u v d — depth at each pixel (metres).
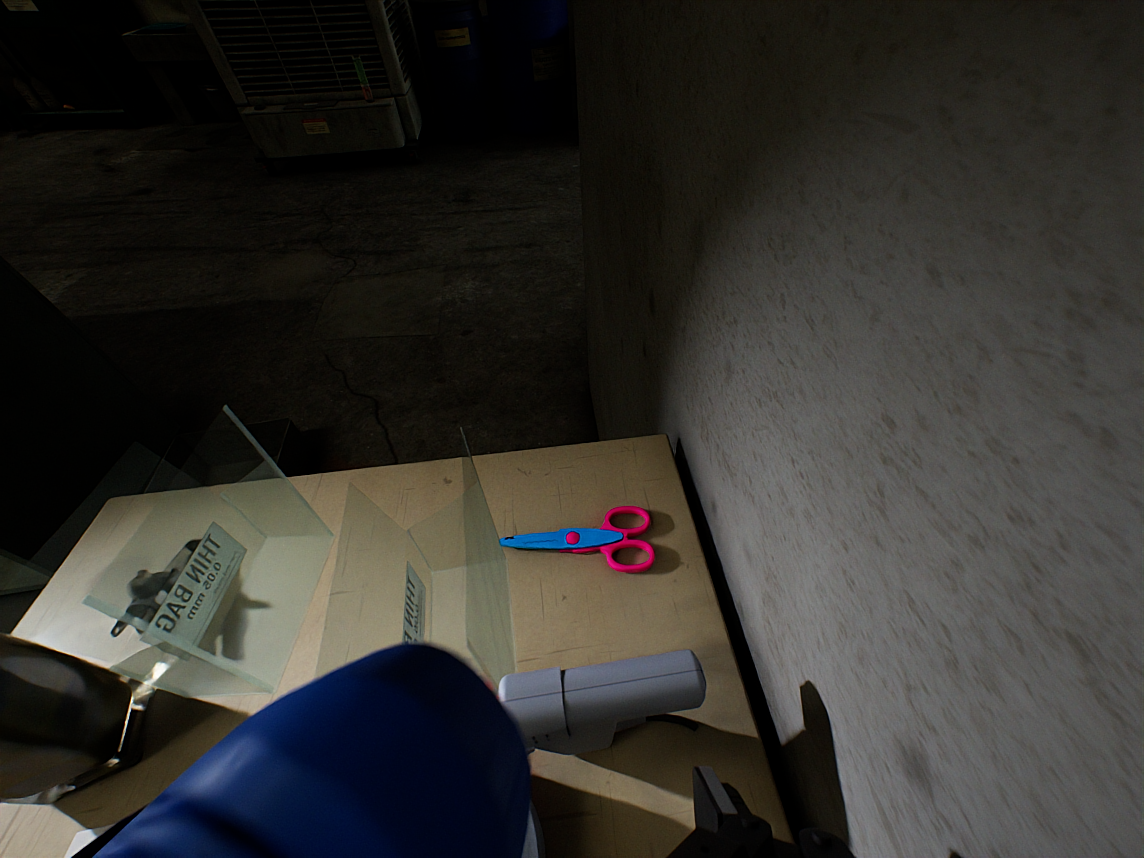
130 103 4.367
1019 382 0.132
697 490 0.469
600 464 0.491
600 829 0.299
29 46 4.273
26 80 4.380
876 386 0.190
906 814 0.204
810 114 0.213
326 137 3.238
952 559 0.162
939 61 0.147
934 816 0.188
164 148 3.898
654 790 0.310
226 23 2.935
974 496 0.150
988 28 0.132
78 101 4.419
